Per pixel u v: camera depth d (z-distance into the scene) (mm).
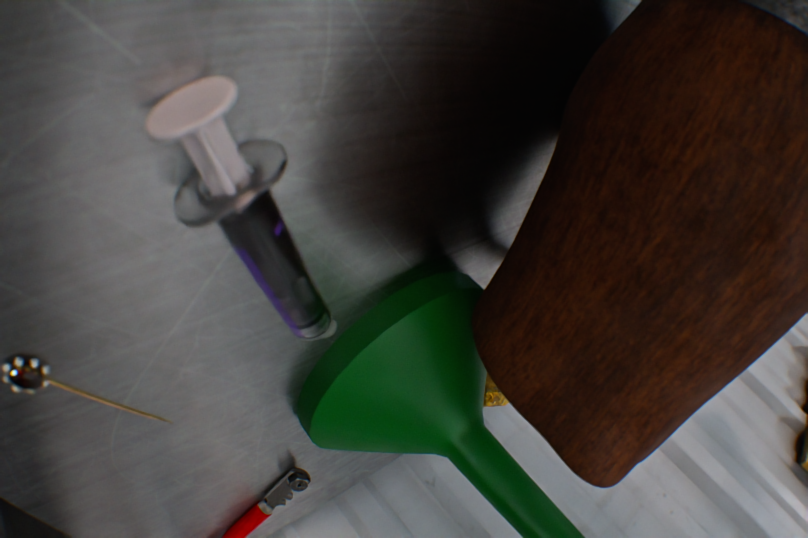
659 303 105
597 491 390
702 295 97
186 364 118
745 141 82
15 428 83
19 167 56
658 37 100
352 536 326
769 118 78
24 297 70
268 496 222
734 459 431
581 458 122
